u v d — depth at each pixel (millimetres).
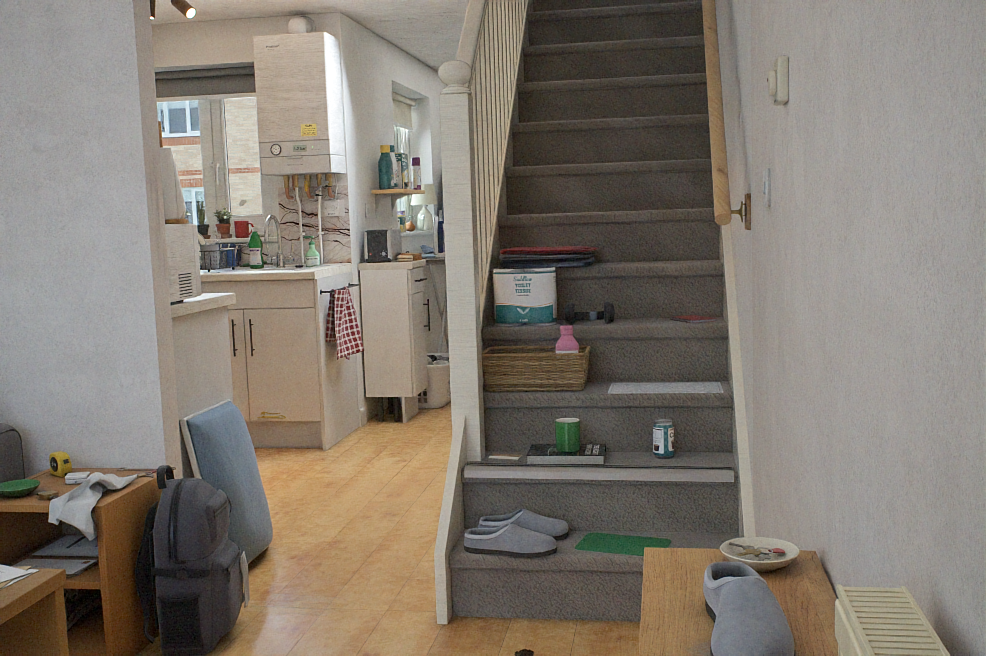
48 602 2167
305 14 5590
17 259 3087
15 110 3032
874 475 1224
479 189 3595
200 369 3501
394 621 3005
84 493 2728
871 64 1206
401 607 3111
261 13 5523
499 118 4079
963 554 862
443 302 8089
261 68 5404
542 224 3962
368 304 5834
